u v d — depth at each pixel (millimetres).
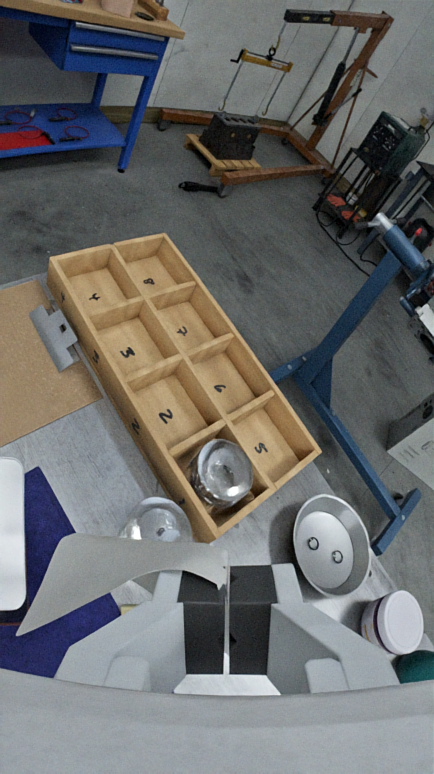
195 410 629
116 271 677
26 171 2064
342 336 1655
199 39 2472
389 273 1409
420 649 552
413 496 1829
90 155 2371
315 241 2937
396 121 2497
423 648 587
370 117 3196
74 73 2170
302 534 594
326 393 1844
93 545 124
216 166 2734
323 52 3218
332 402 2126
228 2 2328
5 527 274
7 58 1845
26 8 1259
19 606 250
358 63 2846
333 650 58
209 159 2757
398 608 536
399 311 2977
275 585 80
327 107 3097
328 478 1861
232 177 2560
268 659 75
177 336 687
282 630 70
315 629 64
